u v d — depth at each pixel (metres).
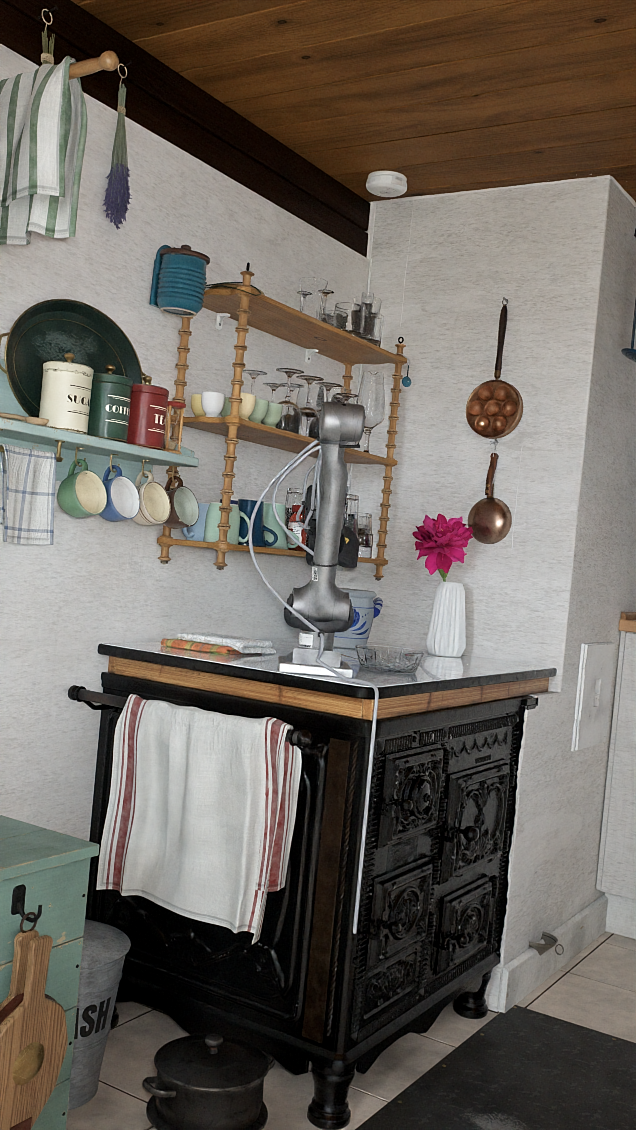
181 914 1.909
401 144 2.539
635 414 2.960
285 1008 1.927
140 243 2.184
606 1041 2.343
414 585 2.849
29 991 1.502
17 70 1.885
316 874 1.904
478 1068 2.158
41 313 1.959
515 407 2.705
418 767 1.970
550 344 2.674
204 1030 2.016
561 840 2.734
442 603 2.640
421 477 2.850
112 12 2.032
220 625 2.524
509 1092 2.070
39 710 2.060
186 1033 2.198
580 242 2.644
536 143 2.459
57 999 1.628
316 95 2.313
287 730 1.829
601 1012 2.505
